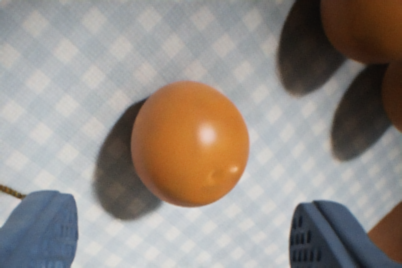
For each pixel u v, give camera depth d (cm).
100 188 22.9
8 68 17.8
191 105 17.2
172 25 18.8
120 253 26.2
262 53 20.6
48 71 18.4
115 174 22.7
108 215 24.2
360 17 17.0
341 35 18.1
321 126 25.1
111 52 18.7
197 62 20.2
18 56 17.6
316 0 20.0
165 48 19.3
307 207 10.1
